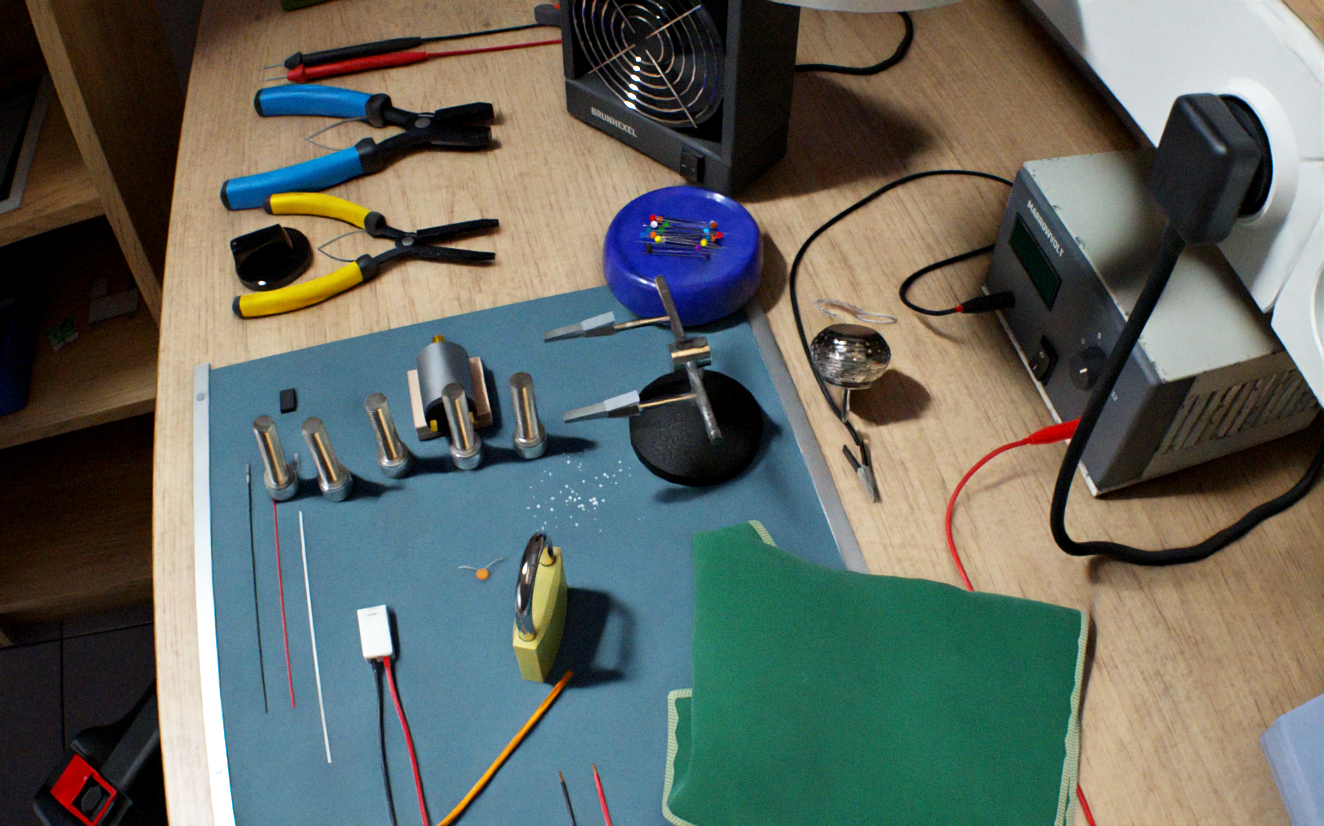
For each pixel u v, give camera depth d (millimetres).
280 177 656
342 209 648
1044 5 425
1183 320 481
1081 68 771
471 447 540
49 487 1300
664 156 674
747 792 428
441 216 660
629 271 588
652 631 496
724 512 534
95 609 1296
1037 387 578
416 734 464
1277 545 521
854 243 647
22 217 777
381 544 522
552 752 461
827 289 625
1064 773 448
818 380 582
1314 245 286
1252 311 486
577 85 687
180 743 456
